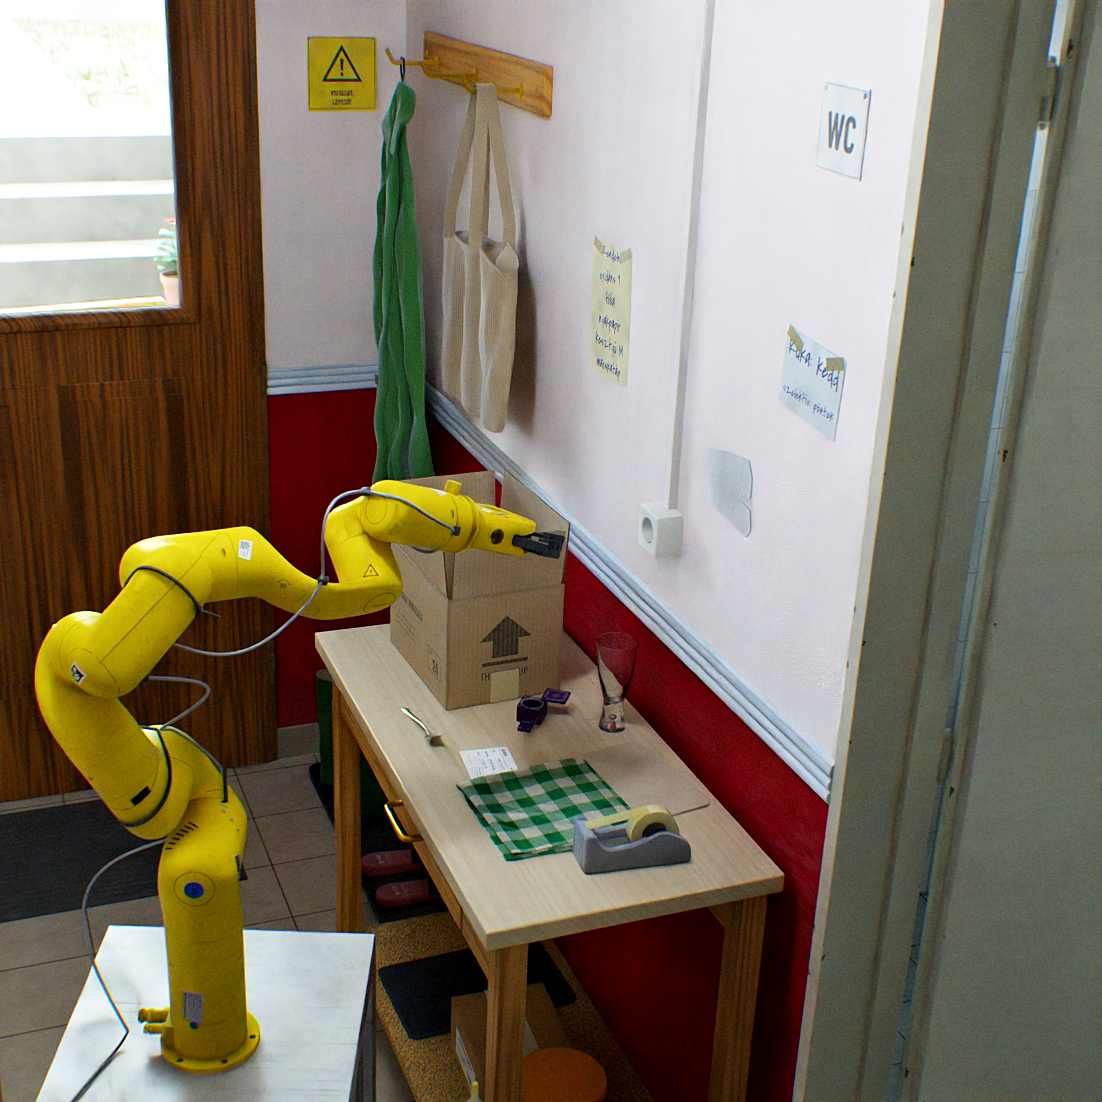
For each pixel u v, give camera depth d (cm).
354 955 219.5
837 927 203.6
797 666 203.9
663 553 232.1
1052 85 168.9
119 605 174.2
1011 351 297.6
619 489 252.0
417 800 222.4
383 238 320.8
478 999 260.8
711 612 225.7
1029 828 203.2
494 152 267.3
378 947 289.0
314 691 383.1
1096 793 203.1
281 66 325.6
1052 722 197.4
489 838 214.1
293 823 359.5
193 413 342.9
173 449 344.0
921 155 165.9
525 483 289.3
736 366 210.8
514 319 266.2
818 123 185.5
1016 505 184.3
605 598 262.3
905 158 170.0
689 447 226.7
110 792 182.8
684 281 219.3
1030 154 170.1
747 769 220.3
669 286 227.2
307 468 360.8
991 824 201.8
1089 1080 222.9
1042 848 204.9
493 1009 203.9
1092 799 203.4
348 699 252.3
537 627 248.0
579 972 293.5
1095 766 201.4
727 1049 220.1
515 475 293.9
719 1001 220.6
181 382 339.4
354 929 290.5
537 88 261.7
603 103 242.0
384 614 382.1
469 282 275.7
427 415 347.1
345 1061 199.6
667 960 254.0
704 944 240.0
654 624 242.5
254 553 187.2
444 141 315.9
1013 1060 218.6
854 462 185.9
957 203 169.1
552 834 214.8
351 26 327.6
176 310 333.8
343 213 341.7
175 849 187.5
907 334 173.1
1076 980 215.0
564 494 274.8
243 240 333.2
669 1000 255.0
